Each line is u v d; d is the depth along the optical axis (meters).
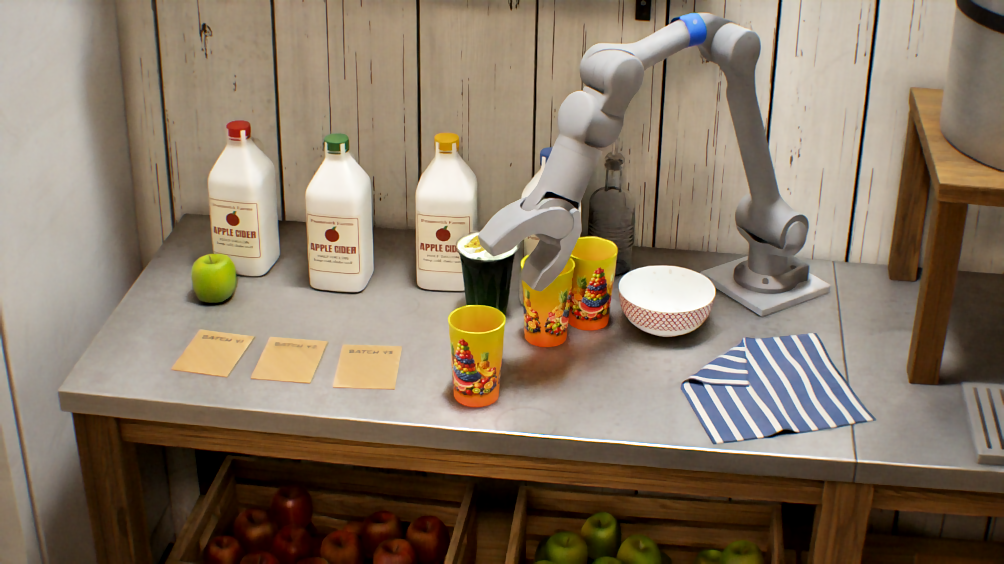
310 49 2.504
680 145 2.498
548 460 2.147
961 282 2.495
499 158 2.551
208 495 2.588
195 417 2.145
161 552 2.955
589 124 2.046
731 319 2.374
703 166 2.510
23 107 2.175
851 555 2.140
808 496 2.119
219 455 2.821
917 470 2.028
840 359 2.270
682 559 2.663
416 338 2.308
